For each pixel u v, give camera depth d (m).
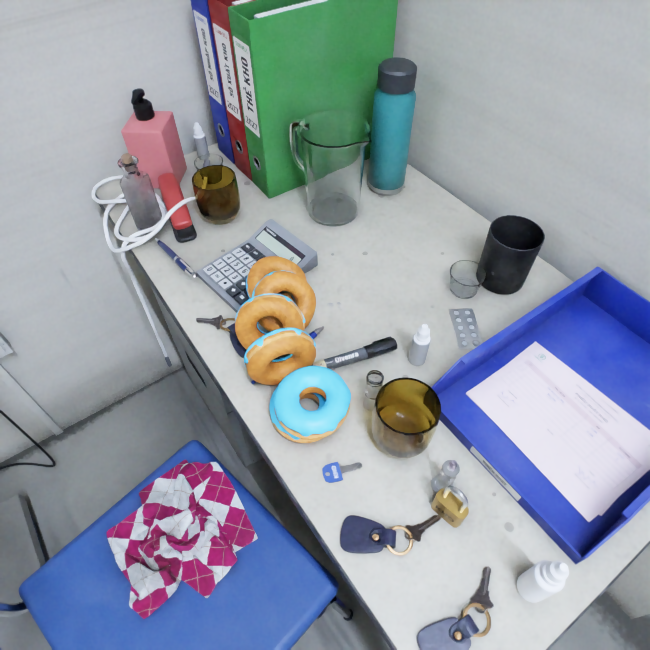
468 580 0.528
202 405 1.519
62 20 0.813
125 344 1.393
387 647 1.115
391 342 0.706
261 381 0.650
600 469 0.598
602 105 0.659
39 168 0.948
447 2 0.787
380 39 0.848
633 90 0.617
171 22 0.915
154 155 0.912
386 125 0.837
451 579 0.529
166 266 0.836
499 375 0.685
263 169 0.905
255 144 0.884
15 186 0.943
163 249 0.852
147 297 1.328
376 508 0.578
